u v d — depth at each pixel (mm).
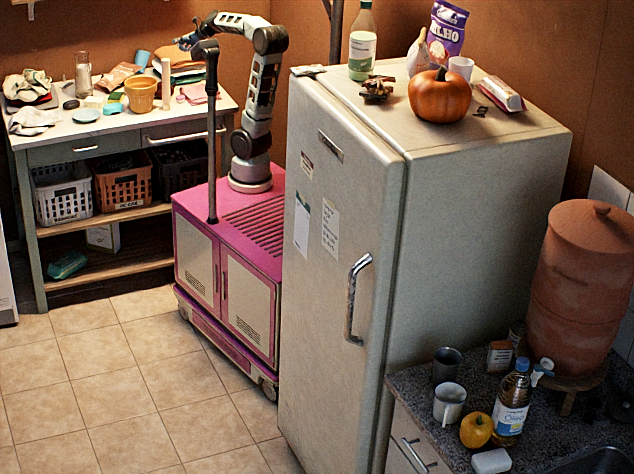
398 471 2492
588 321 2045
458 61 2391
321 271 2561
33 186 3612
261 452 3271
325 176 2402
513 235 2372
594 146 2291
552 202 2373
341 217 2359
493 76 2402
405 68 2562
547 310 2093
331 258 2475
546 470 2125
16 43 3729
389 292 2289
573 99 2331
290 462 3234
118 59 3998
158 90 3745
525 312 2575
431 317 2400
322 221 2481
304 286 2710
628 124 2148
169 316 3926
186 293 3794
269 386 3469
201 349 3751
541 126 2284
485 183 2223
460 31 2421
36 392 3449
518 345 2296
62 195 3681
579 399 2305
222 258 3410
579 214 2044
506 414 2070
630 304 2262
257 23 3335
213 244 3432
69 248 4094
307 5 3795
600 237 1977
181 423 3370
